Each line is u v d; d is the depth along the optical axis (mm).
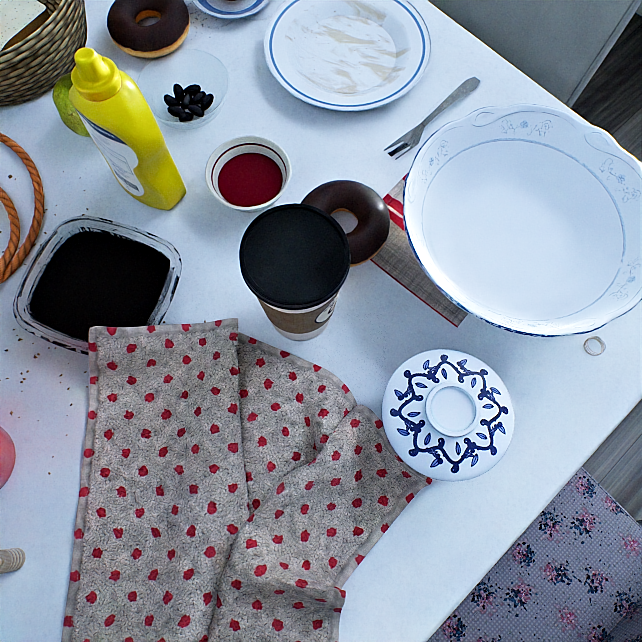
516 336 574
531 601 755
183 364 557
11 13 658
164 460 527
